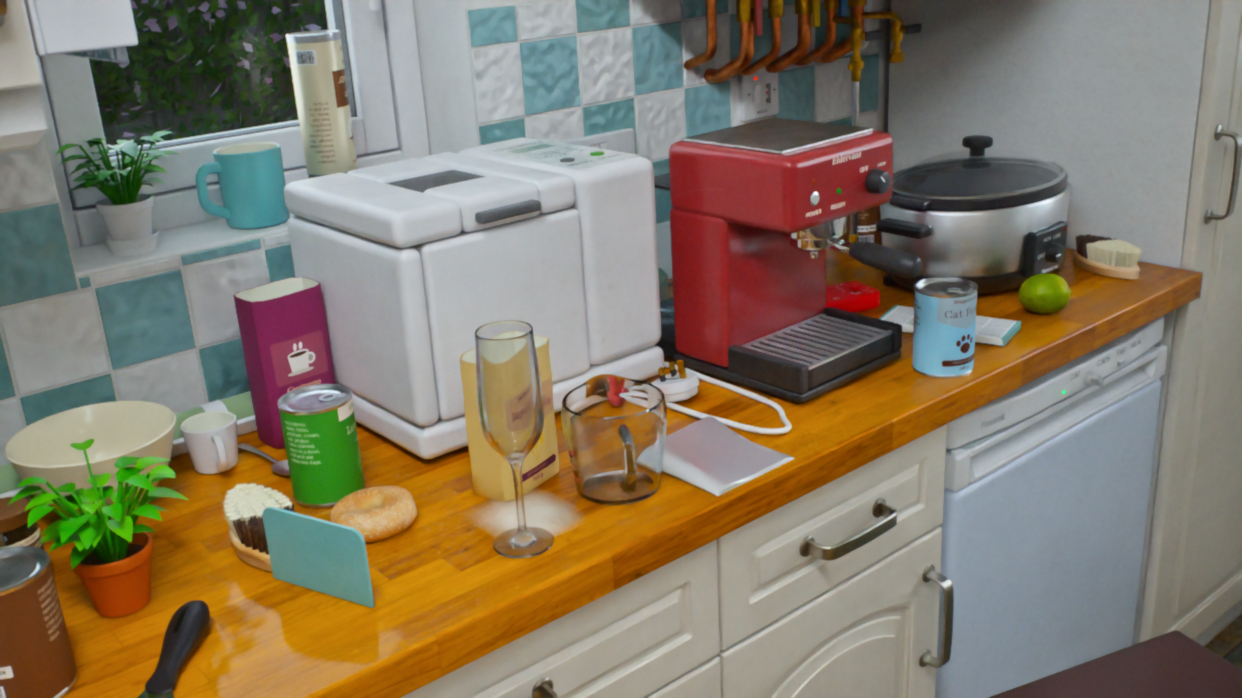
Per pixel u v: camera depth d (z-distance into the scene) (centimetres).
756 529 127.0
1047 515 170.1
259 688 94.0
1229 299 193.5
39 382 132.9
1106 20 181.8
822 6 201.5
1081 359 167.0
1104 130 186.7
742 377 145.8
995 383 148.1
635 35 176.6
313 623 102.4
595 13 171.0
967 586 159.8
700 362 151.1
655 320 147.1
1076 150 191.2
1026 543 167.9
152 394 141.7
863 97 214.0
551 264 134.5
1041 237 170.0
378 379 132.7
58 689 93.8
